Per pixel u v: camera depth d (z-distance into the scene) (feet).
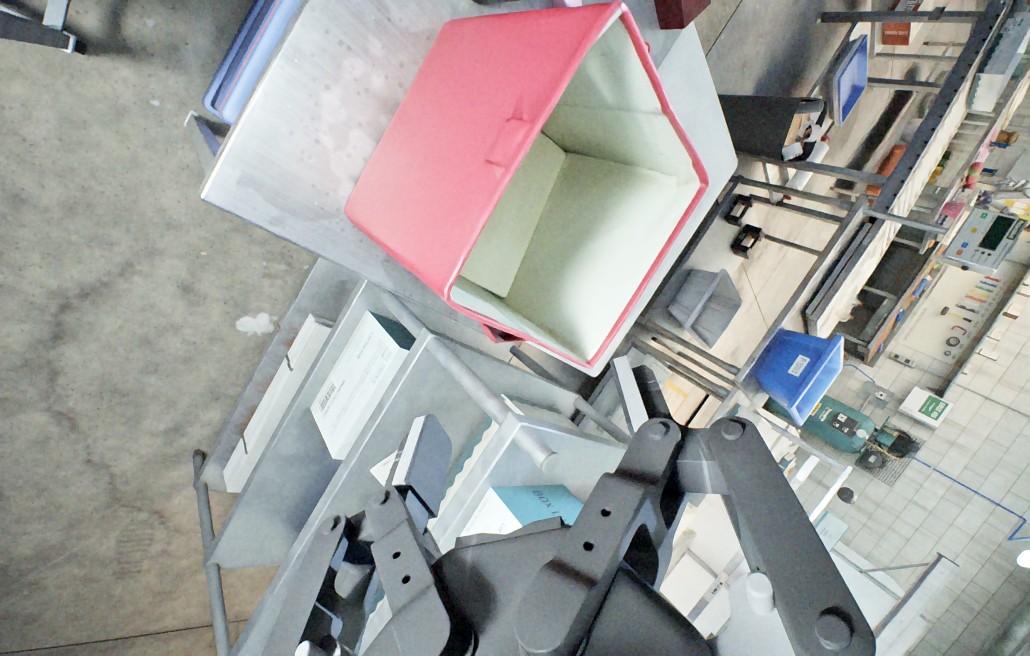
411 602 0.304
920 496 14.636
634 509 0.304
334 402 3.205
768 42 7.362
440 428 0.575
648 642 0.248
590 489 2.769
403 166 1.465
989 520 13.321
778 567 0.250
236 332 4.311
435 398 2.778
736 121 6.666
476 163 1.177
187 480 4.725
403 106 1.623
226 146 1.400
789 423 17.955
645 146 1.637
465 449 3.240
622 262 1.805
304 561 0.413
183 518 4.911
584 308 1.871
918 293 15.145
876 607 9.802
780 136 6.181
